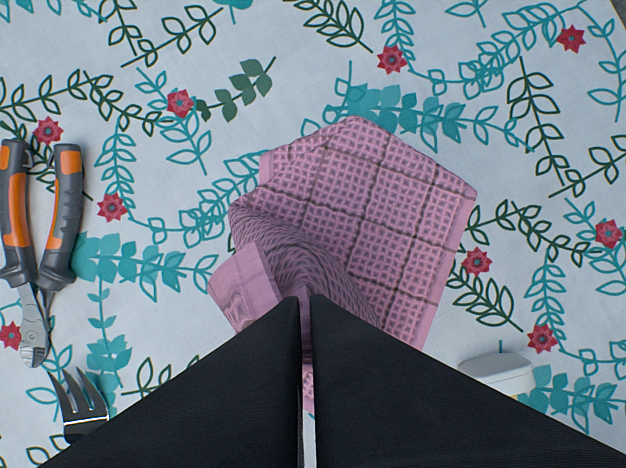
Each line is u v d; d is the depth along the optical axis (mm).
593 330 413
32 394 411
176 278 413
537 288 414
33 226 414
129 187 414
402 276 410
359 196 406
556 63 418
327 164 399
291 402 72
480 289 414
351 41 417
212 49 417
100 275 413
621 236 415
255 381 73
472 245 414
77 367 383
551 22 418
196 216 414
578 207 415
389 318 410
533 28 418
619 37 418
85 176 415
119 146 415
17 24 417
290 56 417
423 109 416
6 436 410
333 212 404
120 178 415
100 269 413
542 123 417
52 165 415
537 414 57
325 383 72
